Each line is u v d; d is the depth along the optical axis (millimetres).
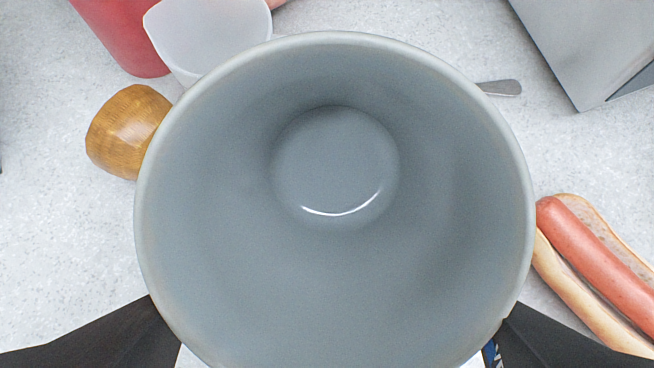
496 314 104
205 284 113
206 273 115
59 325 251
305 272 145
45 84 299
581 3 246
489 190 103
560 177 282
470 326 108
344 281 144
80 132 288
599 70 251
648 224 273
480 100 89
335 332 125
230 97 95
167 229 103
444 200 128
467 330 108
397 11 320
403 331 119
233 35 279
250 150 136
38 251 264
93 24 250
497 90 297
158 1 253
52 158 282
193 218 112
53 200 274
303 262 149
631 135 291
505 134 91
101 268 261
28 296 256
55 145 285
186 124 93
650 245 269
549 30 278
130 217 271
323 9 320
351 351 120
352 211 170
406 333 118
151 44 270
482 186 105
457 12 321
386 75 96
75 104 295
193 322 107
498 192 101
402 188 158
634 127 293
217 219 124
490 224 106
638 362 84
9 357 83
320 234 165
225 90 92
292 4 321
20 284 258
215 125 101
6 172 279
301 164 166
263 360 114
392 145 160
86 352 85
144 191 95
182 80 233
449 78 88
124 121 232
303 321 127
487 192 104
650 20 211
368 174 167
